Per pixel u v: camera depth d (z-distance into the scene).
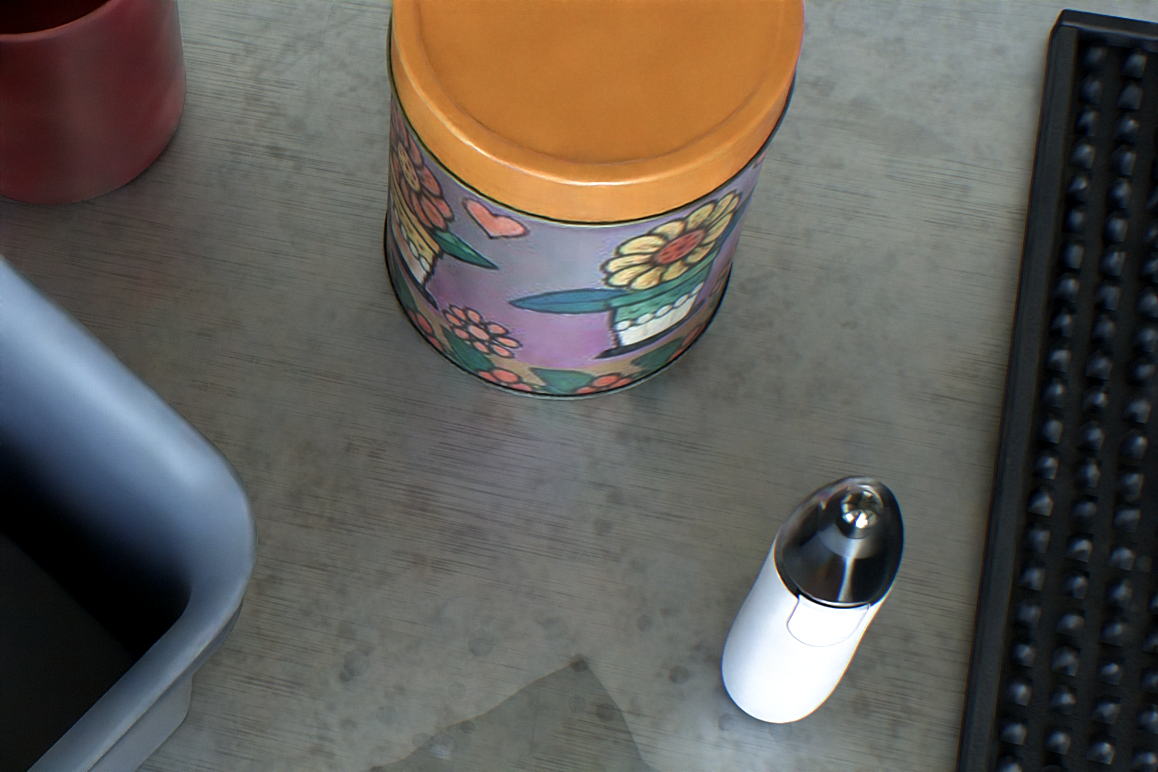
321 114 0.764
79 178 0.747
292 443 0.720
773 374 0.710
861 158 0.734
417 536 0.704
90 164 0.741
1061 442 0.685
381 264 0.740
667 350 0.703
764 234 0.728
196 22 0.783
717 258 0.666
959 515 0.686
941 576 0.679
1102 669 0.653
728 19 0.610
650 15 0.614
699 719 0.672
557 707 0.677
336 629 0.695
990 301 0.710
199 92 0.772
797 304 0.718
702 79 0.605
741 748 0.667
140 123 0.737
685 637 0.682
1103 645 0.660
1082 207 0.704
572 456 0.707
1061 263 0.705
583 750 0.672
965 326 0.708
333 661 0.692
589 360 0.691
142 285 0.747
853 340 0.711
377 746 0.680
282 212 0.751
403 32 0.620
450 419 0.717
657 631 0.683
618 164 0.597
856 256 0.721
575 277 0.643
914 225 0.723
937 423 0.697
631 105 0.604
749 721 0.670
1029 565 0.664
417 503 0.708
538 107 0.607
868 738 0.664
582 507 0.701
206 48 0.779
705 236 0.641
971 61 0.742
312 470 0.716
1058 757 0.650
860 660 0.673
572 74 0.610
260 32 0.778
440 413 0.718
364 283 0.738
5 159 0.739
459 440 0.714
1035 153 0.725
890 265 0.719
